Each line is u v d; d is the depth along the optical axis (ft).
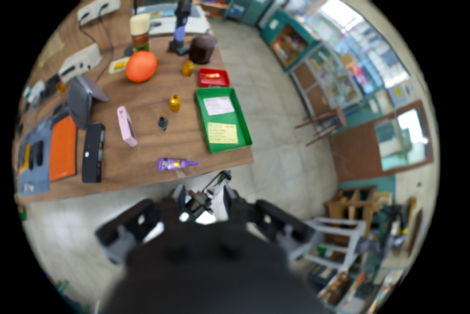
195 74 1.264
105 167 0.805
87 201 2.170
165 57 1.179
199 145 1.134
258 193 4.011
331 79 4.660
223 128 1.236
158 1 2.984
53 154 0.501
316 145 5.684
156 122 1.036
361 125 4.092
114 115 0.896
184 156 1.072
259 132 4.477
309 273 3.683
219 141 1.193
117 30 0.716
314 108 5.369
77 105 0.536
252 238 0.205
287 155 4.755
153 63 0.864
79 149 0.705
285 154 4.725
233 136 1.253
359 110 3.985
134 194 2.805
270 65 5.818
